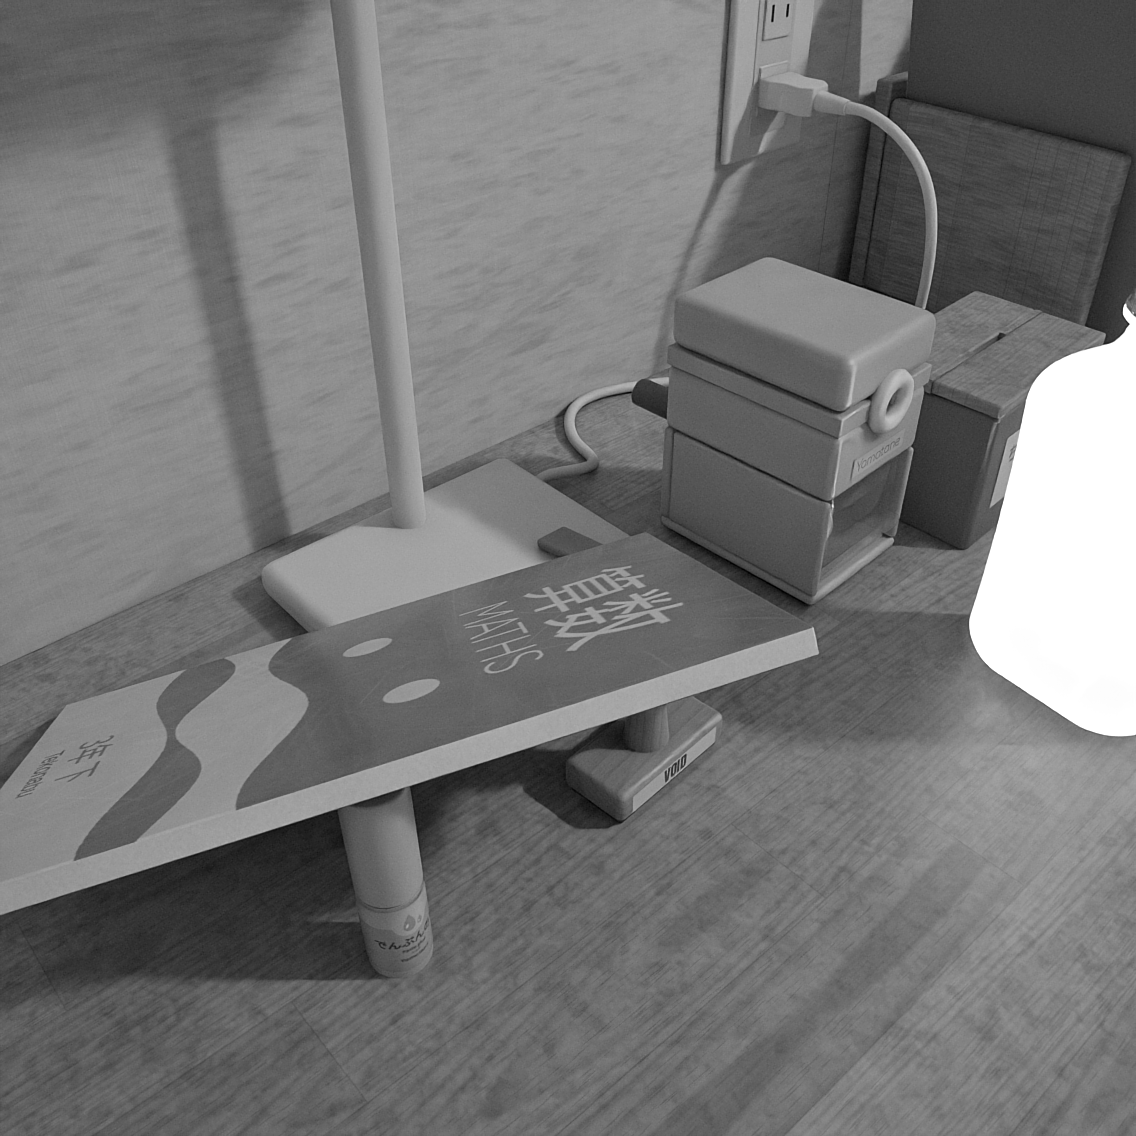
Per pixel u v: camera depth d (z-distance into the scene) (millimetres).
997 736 450
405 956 359
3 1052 344
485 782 433
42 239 421
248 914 386
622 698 311
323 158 484
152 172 437
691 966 368
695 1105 331
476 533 534
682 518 549
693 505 539
